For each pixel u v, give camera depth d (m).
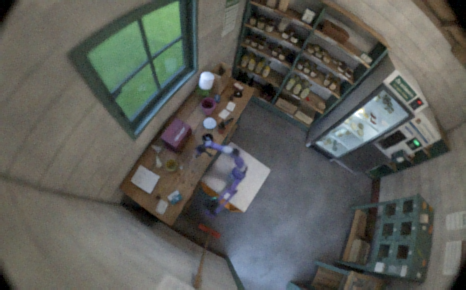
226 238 1.902
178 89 1.305
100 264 0.389
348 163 2.389
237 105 1.618
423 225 0.950
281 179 2.323
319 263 1.758
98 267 0.367
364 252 1.759
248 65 2.231
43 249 0.227
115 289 0.328
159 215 1.119
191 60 1.315
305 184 2.344
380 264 1.140
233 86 1.710
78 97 0.509
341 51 1.554
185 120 1.470
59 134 0.481
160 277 0.581
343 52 1.548
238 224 1.994
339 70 1.544
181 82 1.314
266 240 1.951
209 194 1.967
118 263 0.476
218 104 1.589
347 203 2.311
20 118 0.275
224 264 1.392
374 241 1.821
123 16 0.480
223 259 1.574
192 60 1.310
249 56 2.211
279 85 2.233
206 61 1.502
